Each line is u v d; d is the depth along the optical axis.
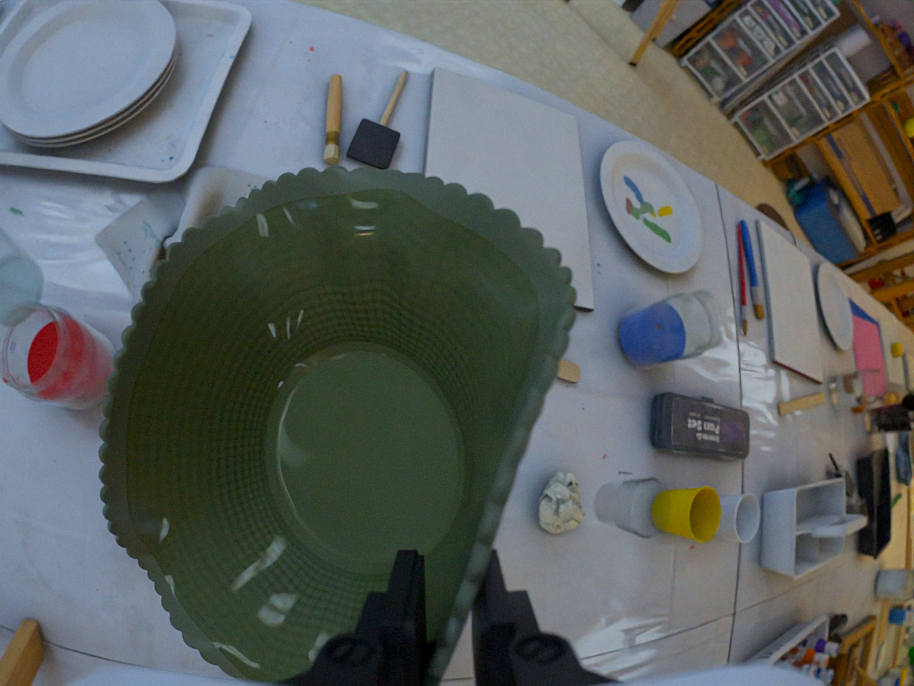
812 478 0.709
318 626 0.147
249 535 0.168
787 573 0.535
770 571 0.601
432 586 0.139
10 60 0.274
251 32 0.444
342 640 0.071
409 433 0.171
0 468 0.250
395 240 0.146
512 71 1.643
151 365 0.140
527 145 0.558
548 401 0.491
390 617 0.076
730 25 2.177
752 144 2.471
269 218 0.158
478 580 0.085
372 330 0.172
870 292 2.261
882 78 1.744
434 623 0.114
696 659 0.498
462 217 0.131
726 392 0.632
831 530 0.519
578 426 0.500
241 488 0.174
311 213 0.154
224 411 0.170
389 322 0.166
